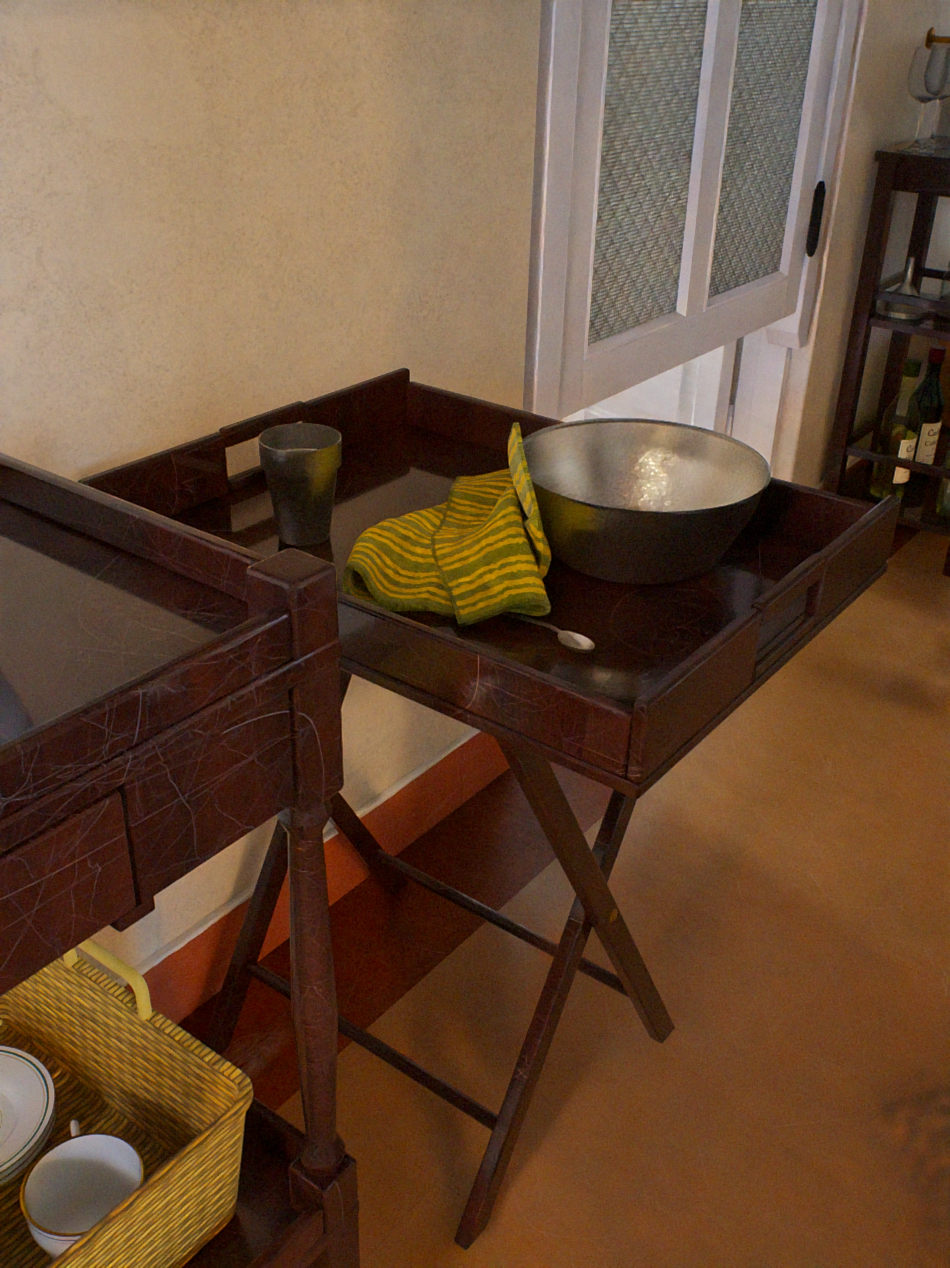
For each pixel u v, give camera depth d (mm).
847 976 1550
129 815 625
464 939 1591
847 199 2322
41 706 637
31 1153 946
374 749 1627
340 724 740
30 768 557
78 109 995
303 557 695
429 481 1247
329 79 1199
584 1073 1406
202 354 1179
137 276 1091
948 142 2437
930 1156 1320
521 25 1404
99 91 1005
